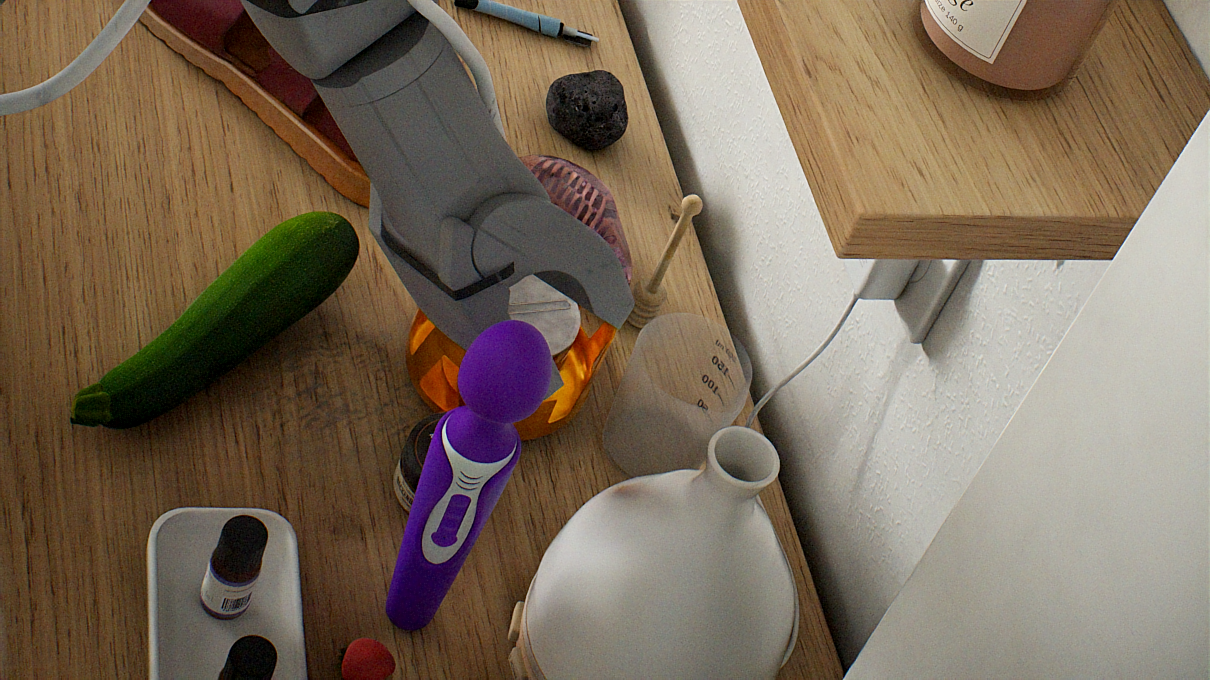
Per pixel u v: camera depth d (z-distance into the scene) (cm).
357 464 123.5
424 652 116.1
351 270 133.8
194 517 116.5
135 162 134.7
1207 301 67.4
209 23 140.0
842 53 92.4
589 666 109.8
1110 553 71.3
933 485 119.8
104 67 139.7
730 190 145.9
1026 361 112.0
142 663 110.7
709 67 150.1
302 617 113.7
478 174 106.6
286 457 122.4
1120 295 71.5
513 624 116.5
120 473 118.4
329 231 128.3
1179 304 68.6
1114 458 71.4
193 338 121.4
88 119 136.1
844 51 92.5
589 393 132.5
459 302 107.0
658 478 112.3
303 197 136.9
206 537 116.6
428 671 115.4
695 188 151.2
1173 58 99.5
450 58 105.0
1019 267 113.1
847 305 124.7
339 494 121.7
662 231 144.5
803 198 136.0
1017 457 76.6
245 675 104.8
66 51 139.7
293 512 119.9
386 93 102.7
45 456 117.7
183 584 114.1
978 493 78.9
